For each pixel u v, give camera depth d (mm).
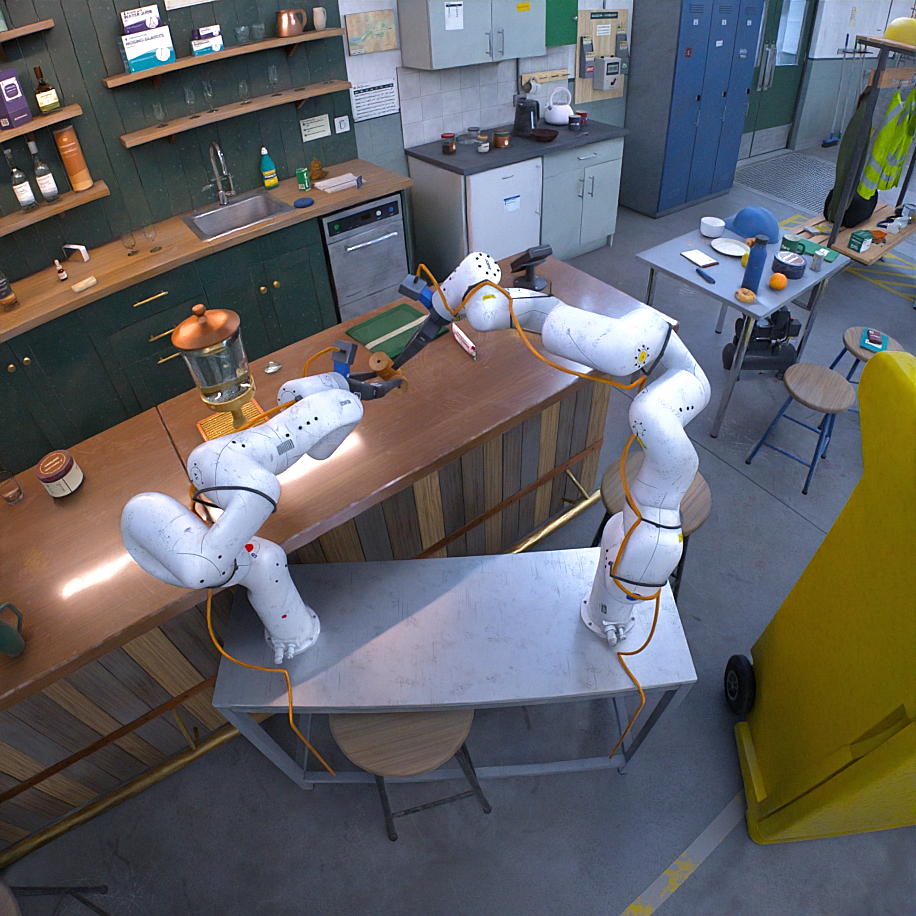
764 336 2824
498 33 2917
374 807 1598
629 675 1122
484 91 3432
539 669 1147
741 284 2266
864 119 2633
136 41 2049
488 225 3341
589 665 1145
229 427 1436
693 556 2207
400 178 2874
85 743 1414
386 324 1759
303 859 1481
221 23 2338
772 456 2572
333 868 1463
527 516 2235
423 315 1782
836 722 1120
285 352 1697
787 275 2327
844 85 6204
